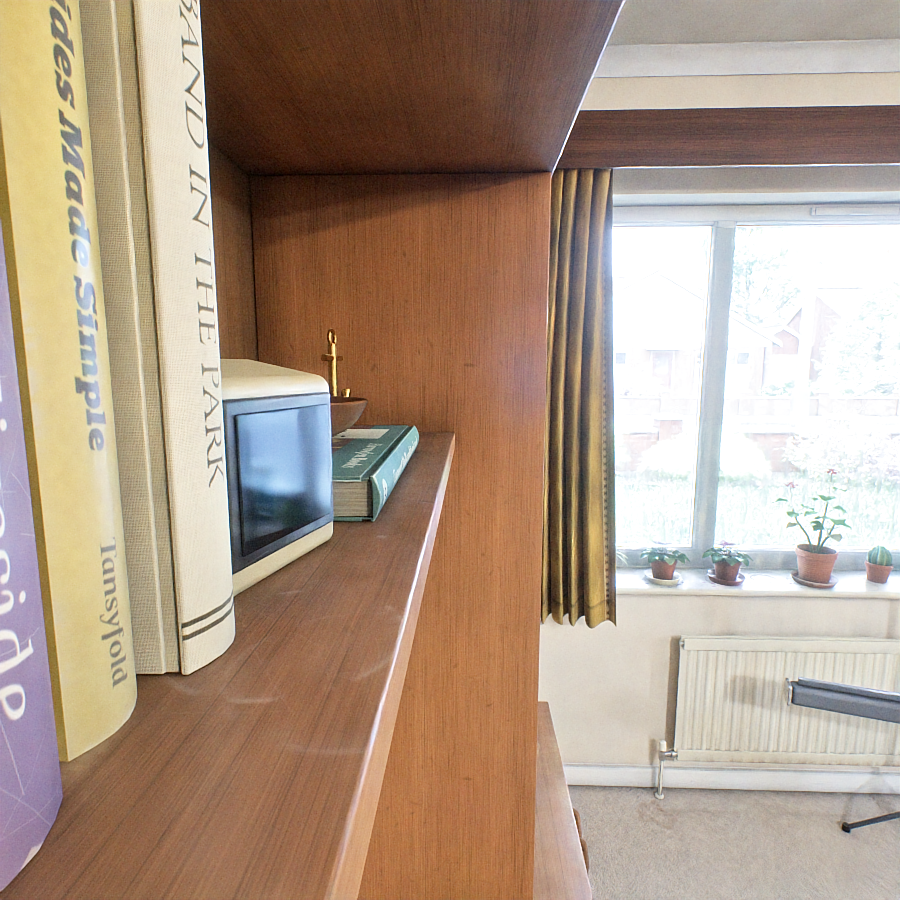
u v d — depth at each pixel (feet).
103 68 0.416
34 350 0.344
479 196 2.191
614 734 6.973
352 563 0.763
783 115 5.221
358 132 1.810
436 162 2.074
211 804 0.342
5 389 0.289
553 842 3.217
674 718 6.913
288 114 1.681
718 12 5.172
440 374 2.294
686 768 6.974
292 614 0.605
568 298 5.808
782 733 6.674
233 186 2.075
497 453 2.331
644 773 6.978
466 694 2.488
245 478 0.631
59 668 0.369
